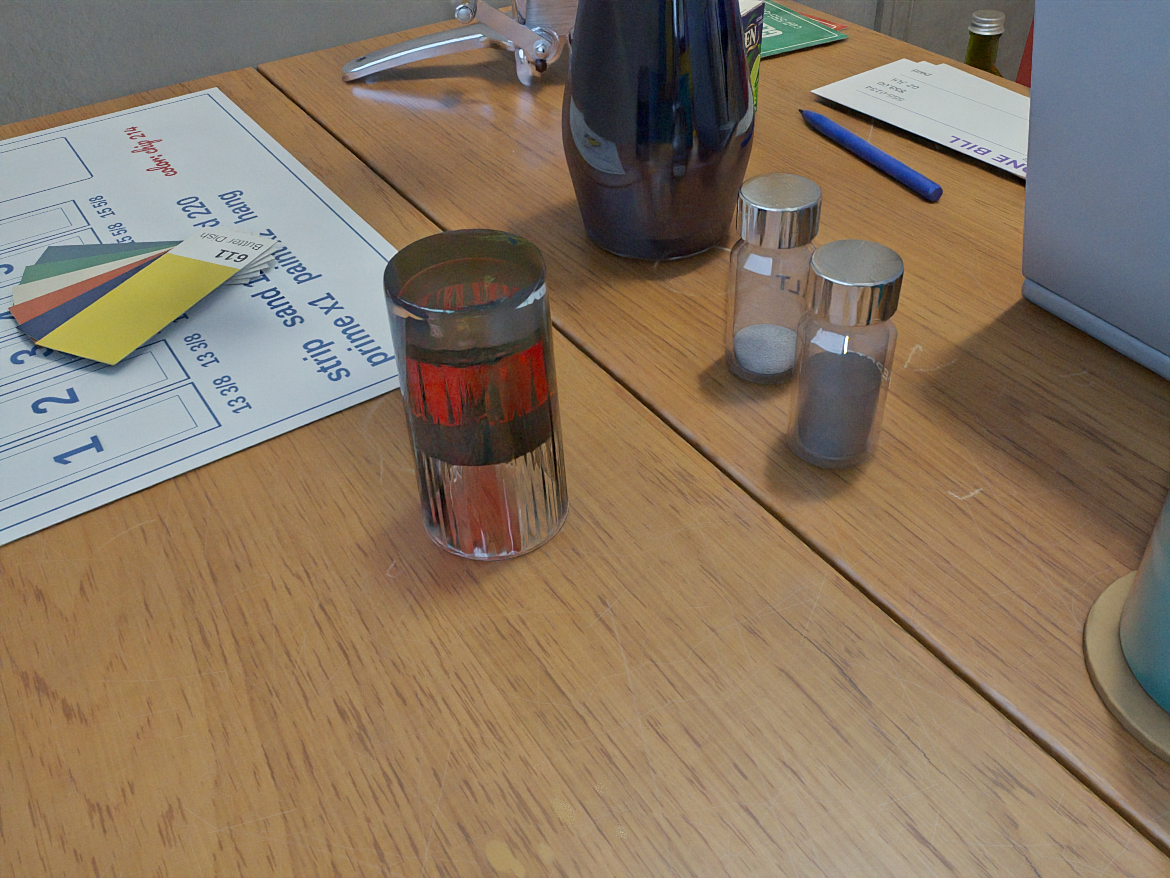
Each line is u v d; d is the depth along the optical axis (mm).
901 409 458
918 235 575
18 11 918
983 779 319
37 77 952
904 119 680
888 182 625
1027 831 305
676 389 475
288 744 338
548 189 634
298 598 386
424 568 396
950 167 638
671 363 491
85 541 414
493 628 372
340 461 445
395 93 761
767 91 739
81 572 401
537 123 710
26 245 601
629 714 342
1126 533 396
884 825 309
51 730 346
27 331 521
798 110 699
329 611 381
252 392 483
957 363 483
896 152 656
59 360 510
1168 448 433
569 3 727
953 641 360
